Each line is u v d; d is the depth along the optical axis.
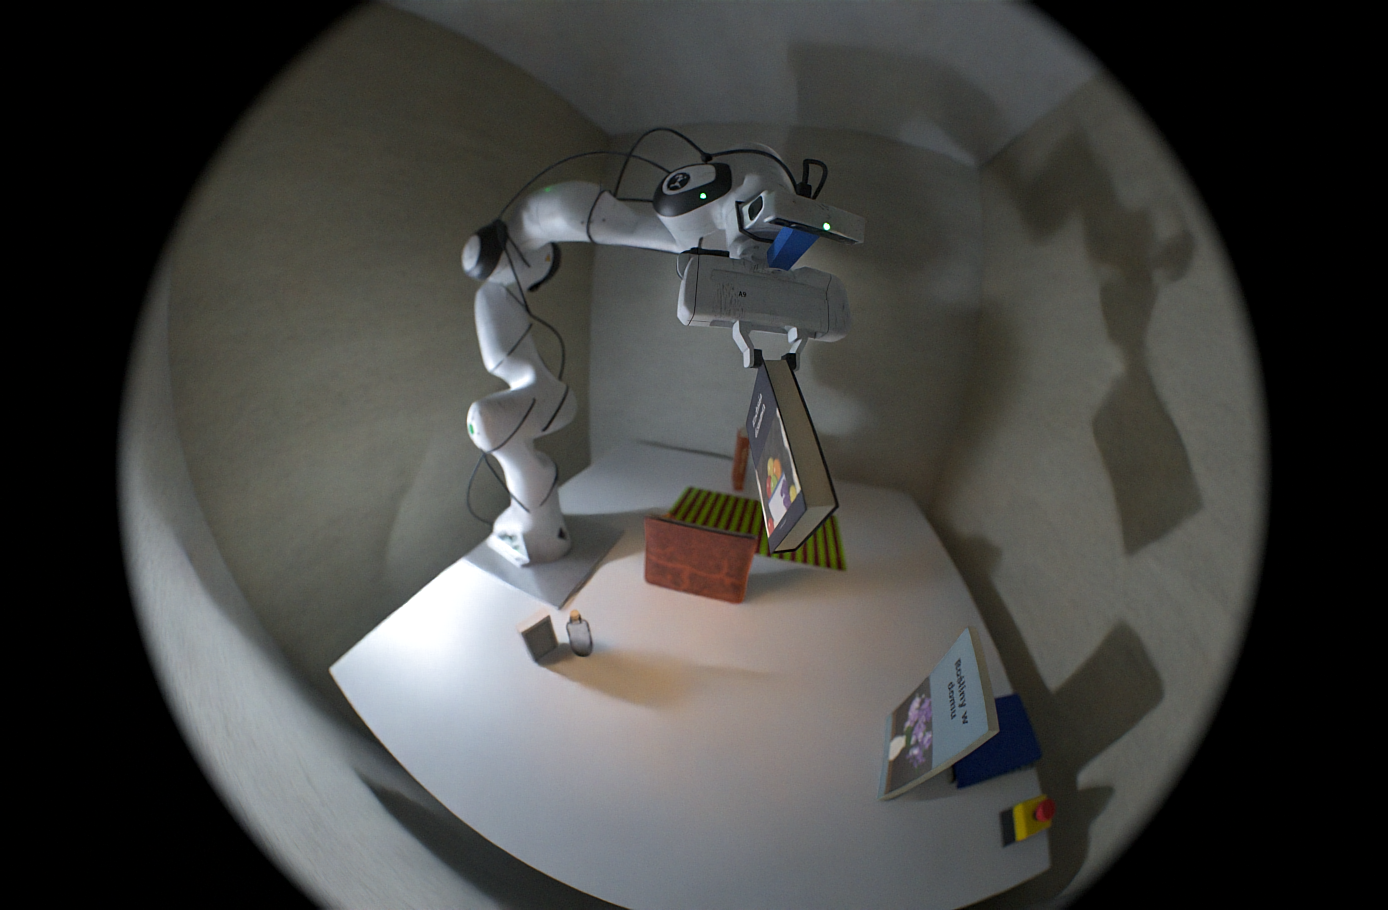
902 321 1.078
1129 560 0.226
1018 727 0.264
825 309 0.322
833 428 1.333
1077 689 0.248
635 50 0.443
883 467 1.324
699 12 0.270
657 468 1.248
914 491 1.315
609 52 0.438
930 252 0.920
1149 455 0.199
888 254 0.988
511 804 0.226
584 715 0.386
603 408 1.607
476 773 0.250
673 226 0.343
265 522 0.273
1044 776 0.190
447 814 0.368
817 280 0.314
